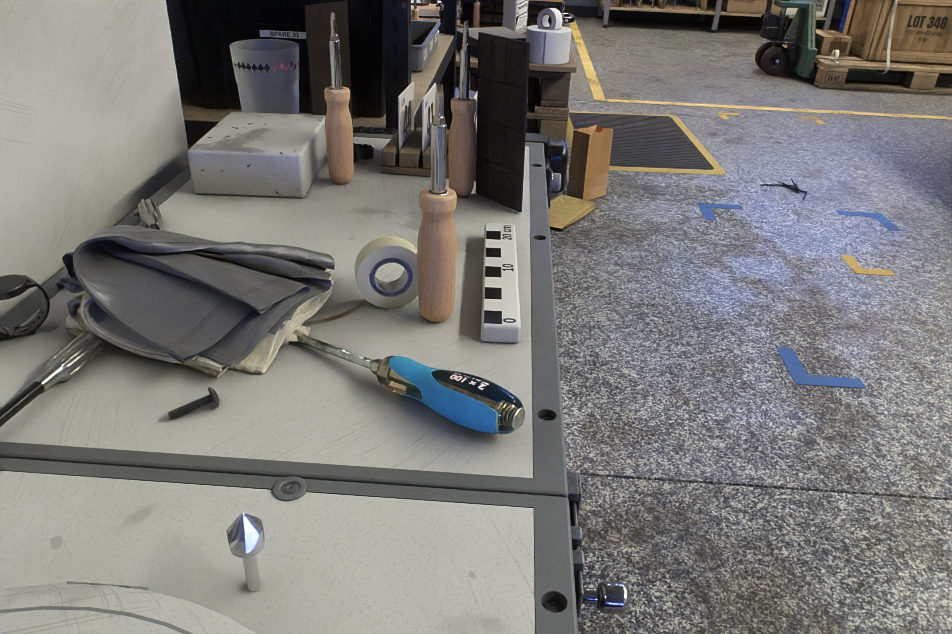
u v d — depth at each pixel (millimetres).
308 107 1326
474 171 828
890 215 2710
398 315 602
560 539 400
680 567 1247
